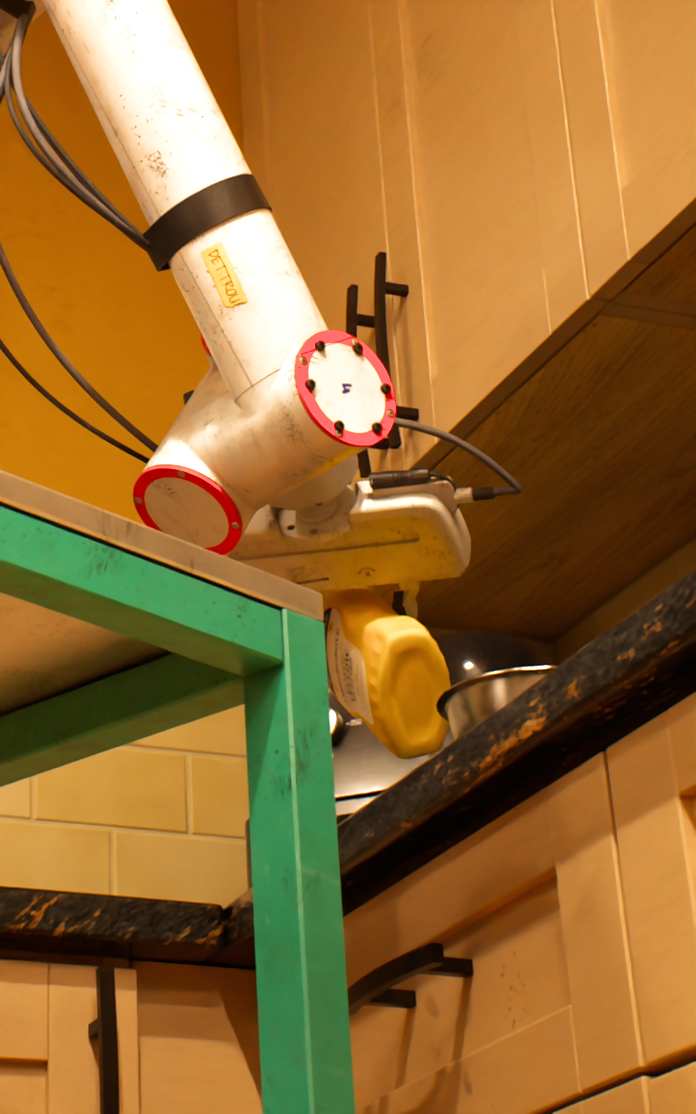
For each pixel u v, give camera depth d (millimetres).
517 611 2611
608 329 2069
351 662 1846
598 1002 1310
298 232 2688
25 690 1445
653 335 2078
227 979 1777
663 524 2416
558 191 2103
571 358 2114
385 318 2341
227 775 2494
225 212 1630
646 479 2326
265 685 1325
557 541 2452
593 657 1312
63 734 1430
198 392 1732
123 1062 1705
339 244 2571
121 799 2447
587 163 2061
